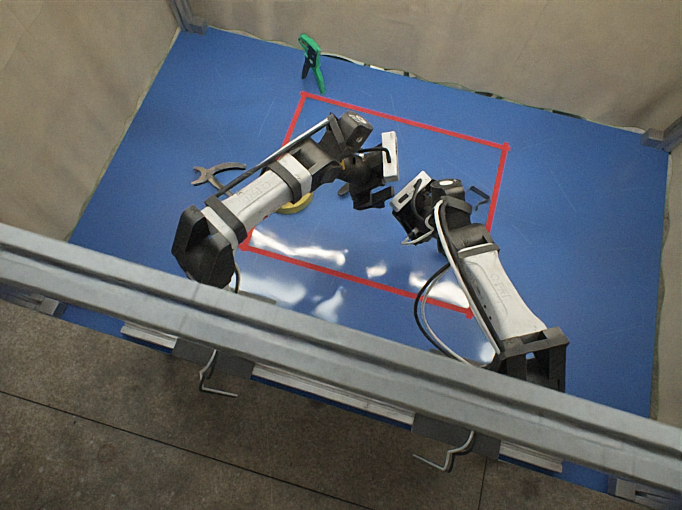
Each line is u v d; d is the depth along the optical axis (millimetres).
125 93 1291
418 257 1212
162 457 1879
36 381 1974
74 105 1123
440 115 1359
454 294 1179
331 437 1908
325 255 1212
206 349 1083
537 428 307
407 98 1378
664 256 1204
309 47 1239
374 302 1171
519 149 1322
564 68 1214
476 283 741
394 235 1232
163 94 1376
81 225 1235
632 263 1210
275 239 1226
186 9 1384
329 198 1267
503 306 689
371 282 1188
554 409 311
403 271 1198
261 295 1175
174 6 1369
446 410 311
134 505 1821
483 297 726
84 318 1152
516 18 1129
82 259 344
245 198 720
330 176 799
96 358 2007
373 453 1889
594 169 1302
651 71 1149
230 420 1927
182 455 1881
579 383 1108
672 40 1062
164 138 1326
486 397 322
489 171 1298
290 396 1960
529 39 1176
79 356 2010
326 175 783
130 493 1835
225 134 1332
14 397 1952
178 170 1292
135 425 1918
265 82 1394
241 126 1342
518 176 1293
